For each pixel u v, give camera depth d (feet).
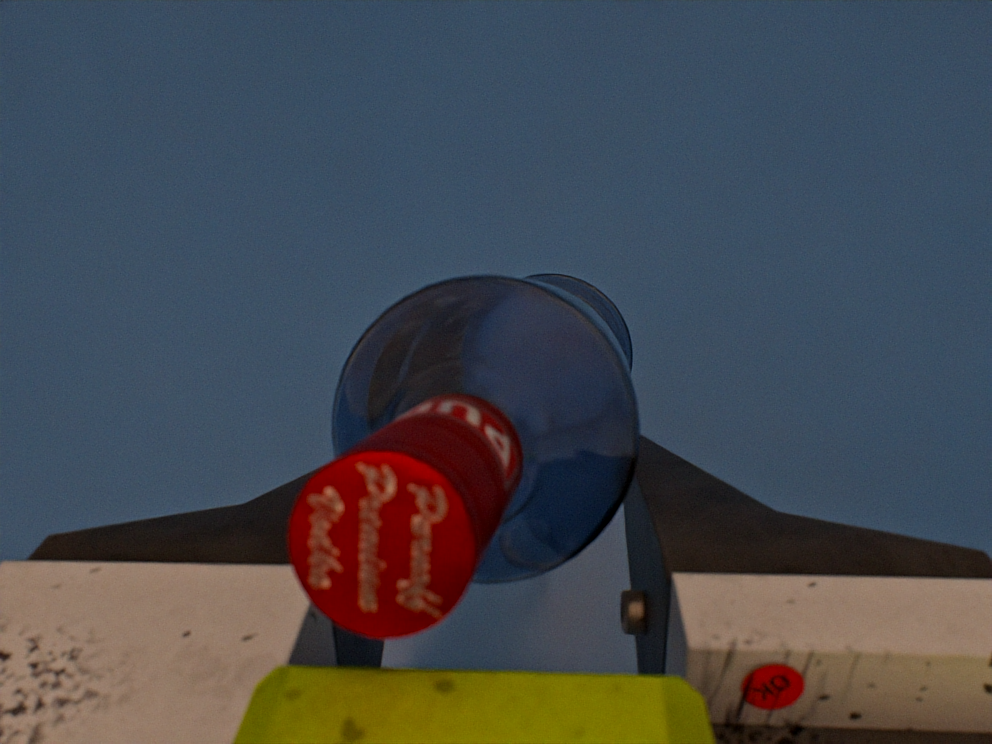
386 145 1.287
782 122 1.325
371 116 1.312
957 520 1.048
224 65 1.351
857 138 1.314
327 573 0.206
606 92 1.345
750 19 1.423
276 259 1.193
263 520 0.355
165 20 1.391
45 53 1.353
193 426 1.079
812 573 0.308
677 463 0.432
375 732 0.192
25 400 1.090
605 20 1.415
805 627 0.272
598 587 1.002
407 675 0.207
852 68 1.379
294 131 1.295
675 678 0.210
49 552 0.331
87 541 0.336
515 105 1.328
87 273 1.176
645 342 1.148
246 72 1.346
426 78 1.349
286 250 1.200
